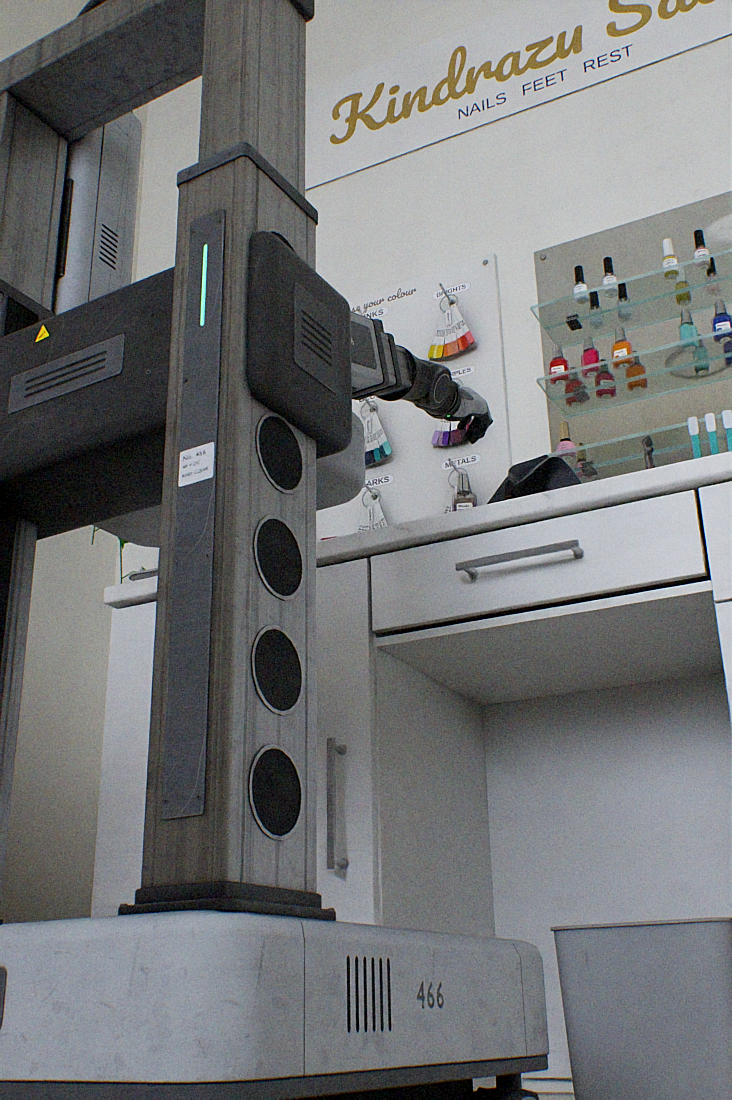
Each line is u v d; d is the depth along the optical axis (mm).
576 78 2494
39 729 2330
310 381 1028
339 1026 842
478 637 1715
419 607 1715
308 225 1133
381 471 2371
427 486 2307
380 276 2575
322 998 831
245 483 940
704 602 1586
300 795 911
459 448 2302
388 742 1724
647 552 1578
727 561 1522
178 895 823
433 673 1891
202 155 1112
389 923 1616
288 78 1187
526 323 2350
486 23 2672
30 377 1130
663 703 1942
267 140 1119
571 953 1530
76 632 2487
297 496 1005
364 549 1774
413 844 1732
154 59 1304
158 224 2986
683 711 1922
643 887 1857
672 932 1471
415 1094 990
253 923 790
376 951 906
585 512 1641
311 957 831
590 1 2548
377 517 2311
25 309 1274
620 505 1620
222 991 759
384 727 1722
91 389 1078
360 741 1686
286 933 814
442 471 2302
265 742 887
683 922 1467
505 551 1679
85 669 2490
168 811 854
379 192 2662
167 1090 738
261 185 1069
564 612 1626
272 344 988
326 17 2952
